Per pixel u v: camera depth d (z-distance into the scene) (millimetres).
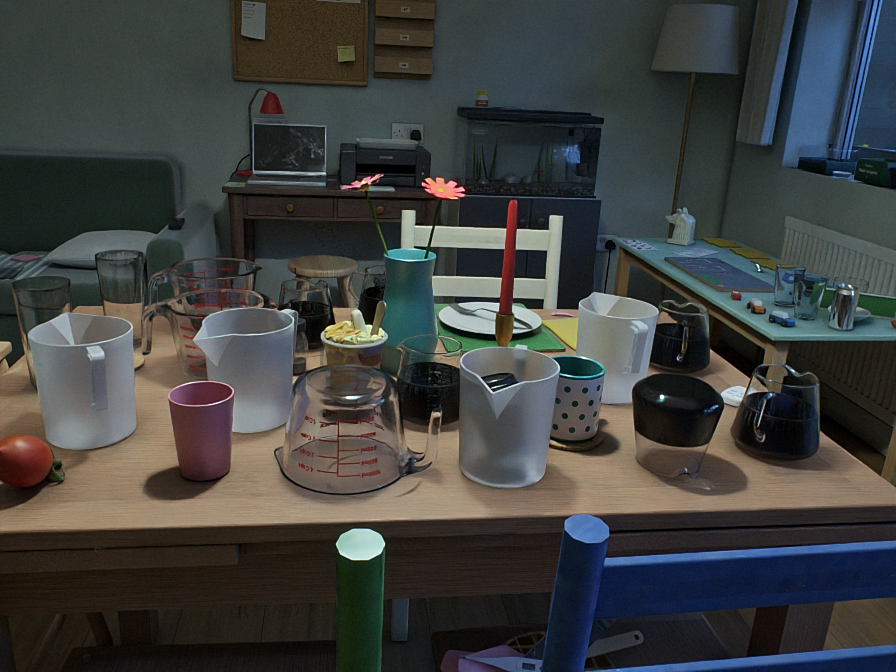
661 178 3808
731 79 3696
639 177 3792
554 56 3557
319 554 909
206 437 874
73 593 883
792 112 3323
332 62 3431
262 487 890
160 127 3437
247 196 3121
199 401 926
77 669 1010
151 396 1118
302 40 3386
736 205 3778
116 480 890
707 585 604
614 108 3669
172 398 894
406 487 905
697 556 600
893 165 2824
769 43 3236
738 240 3758
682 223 3326
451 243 1869
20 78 3302
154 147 3460
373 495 885
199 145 3482
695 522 891
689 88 3470
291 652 1058
